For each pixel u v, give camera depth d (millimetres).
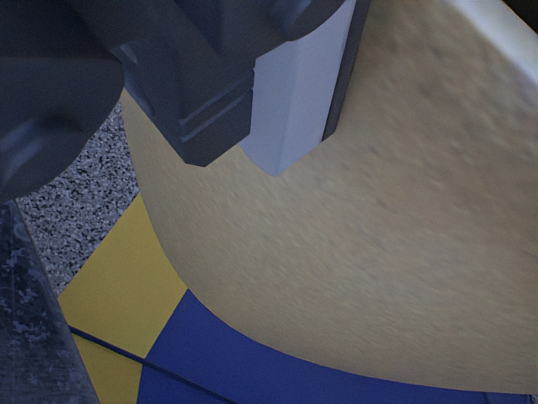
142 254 771
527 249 108
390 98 103
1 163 59
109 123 1551
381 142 109
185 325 763
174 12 74
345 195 123
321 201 128
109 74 61
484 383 162
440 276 124
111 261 753
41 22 57
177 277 778
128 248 767
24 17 56
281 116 96
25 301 353
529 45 88
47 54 55
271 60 89
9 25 54
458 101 96
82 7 65
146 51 87
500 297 121
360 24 88
